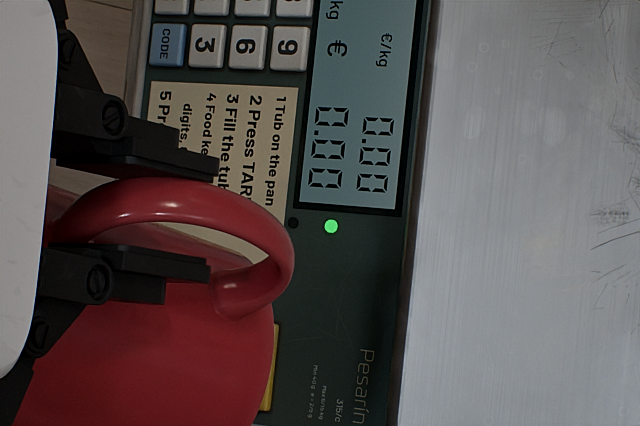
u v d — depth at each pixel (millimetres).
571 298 648
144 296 468
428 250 651
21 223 410
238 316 516
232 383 515
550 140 651
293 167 703
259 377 521
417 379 649
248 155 713
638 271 647
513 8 653
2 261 404
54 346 477
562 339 647
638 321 647
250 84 716
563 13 653
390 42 685
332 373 686
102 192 471
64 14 445
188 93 730
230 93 720
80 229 470
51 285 430
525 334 648
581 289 648
